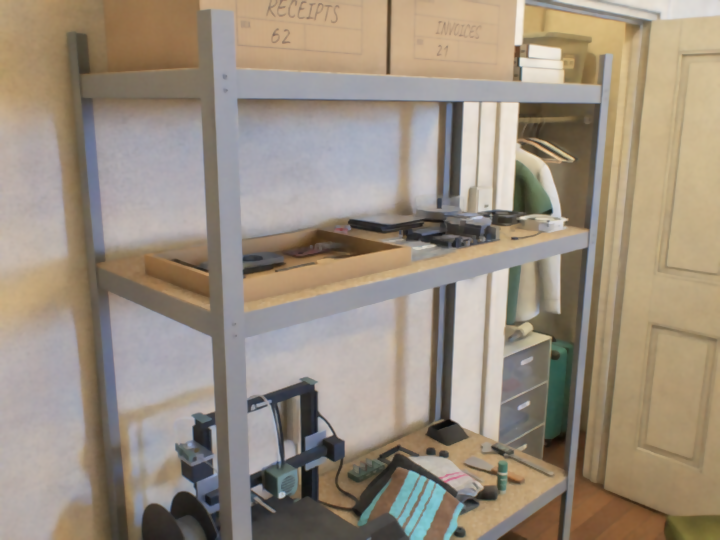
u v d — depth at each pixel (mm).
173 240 1436
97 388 1378
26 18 1169
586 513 3000
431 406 2161
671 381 2876
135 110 1330
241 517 1065
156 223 1402
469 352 2252
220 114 914
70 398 1342
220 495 1066
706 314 2729
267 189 1578
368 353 1915
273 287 1085
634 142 2860
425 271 1273
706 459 2823
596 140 1659
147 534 1371
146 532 1373
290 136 1597
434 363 2132
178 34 1030
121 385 1413
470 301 2205
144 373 1444
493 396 2378
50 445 1331
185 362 1509
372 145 1783
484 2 1408
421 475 1668
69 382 1335
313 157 1655
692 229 2717
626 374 3003
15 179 1203
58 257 1278
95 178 1277
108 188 1320
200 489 1345
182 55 1032
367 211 1813
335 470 1857
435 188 1987
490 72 1460
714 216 2653
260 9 1049
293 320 1072
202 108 929
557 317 3763
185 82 956
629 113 2843
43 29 1191
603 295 3070
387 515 1514
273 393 1461
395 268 1276
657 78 2709
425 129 1913
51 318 1289
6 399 1259
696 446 2856
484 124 2092
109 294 1360
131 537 1493
